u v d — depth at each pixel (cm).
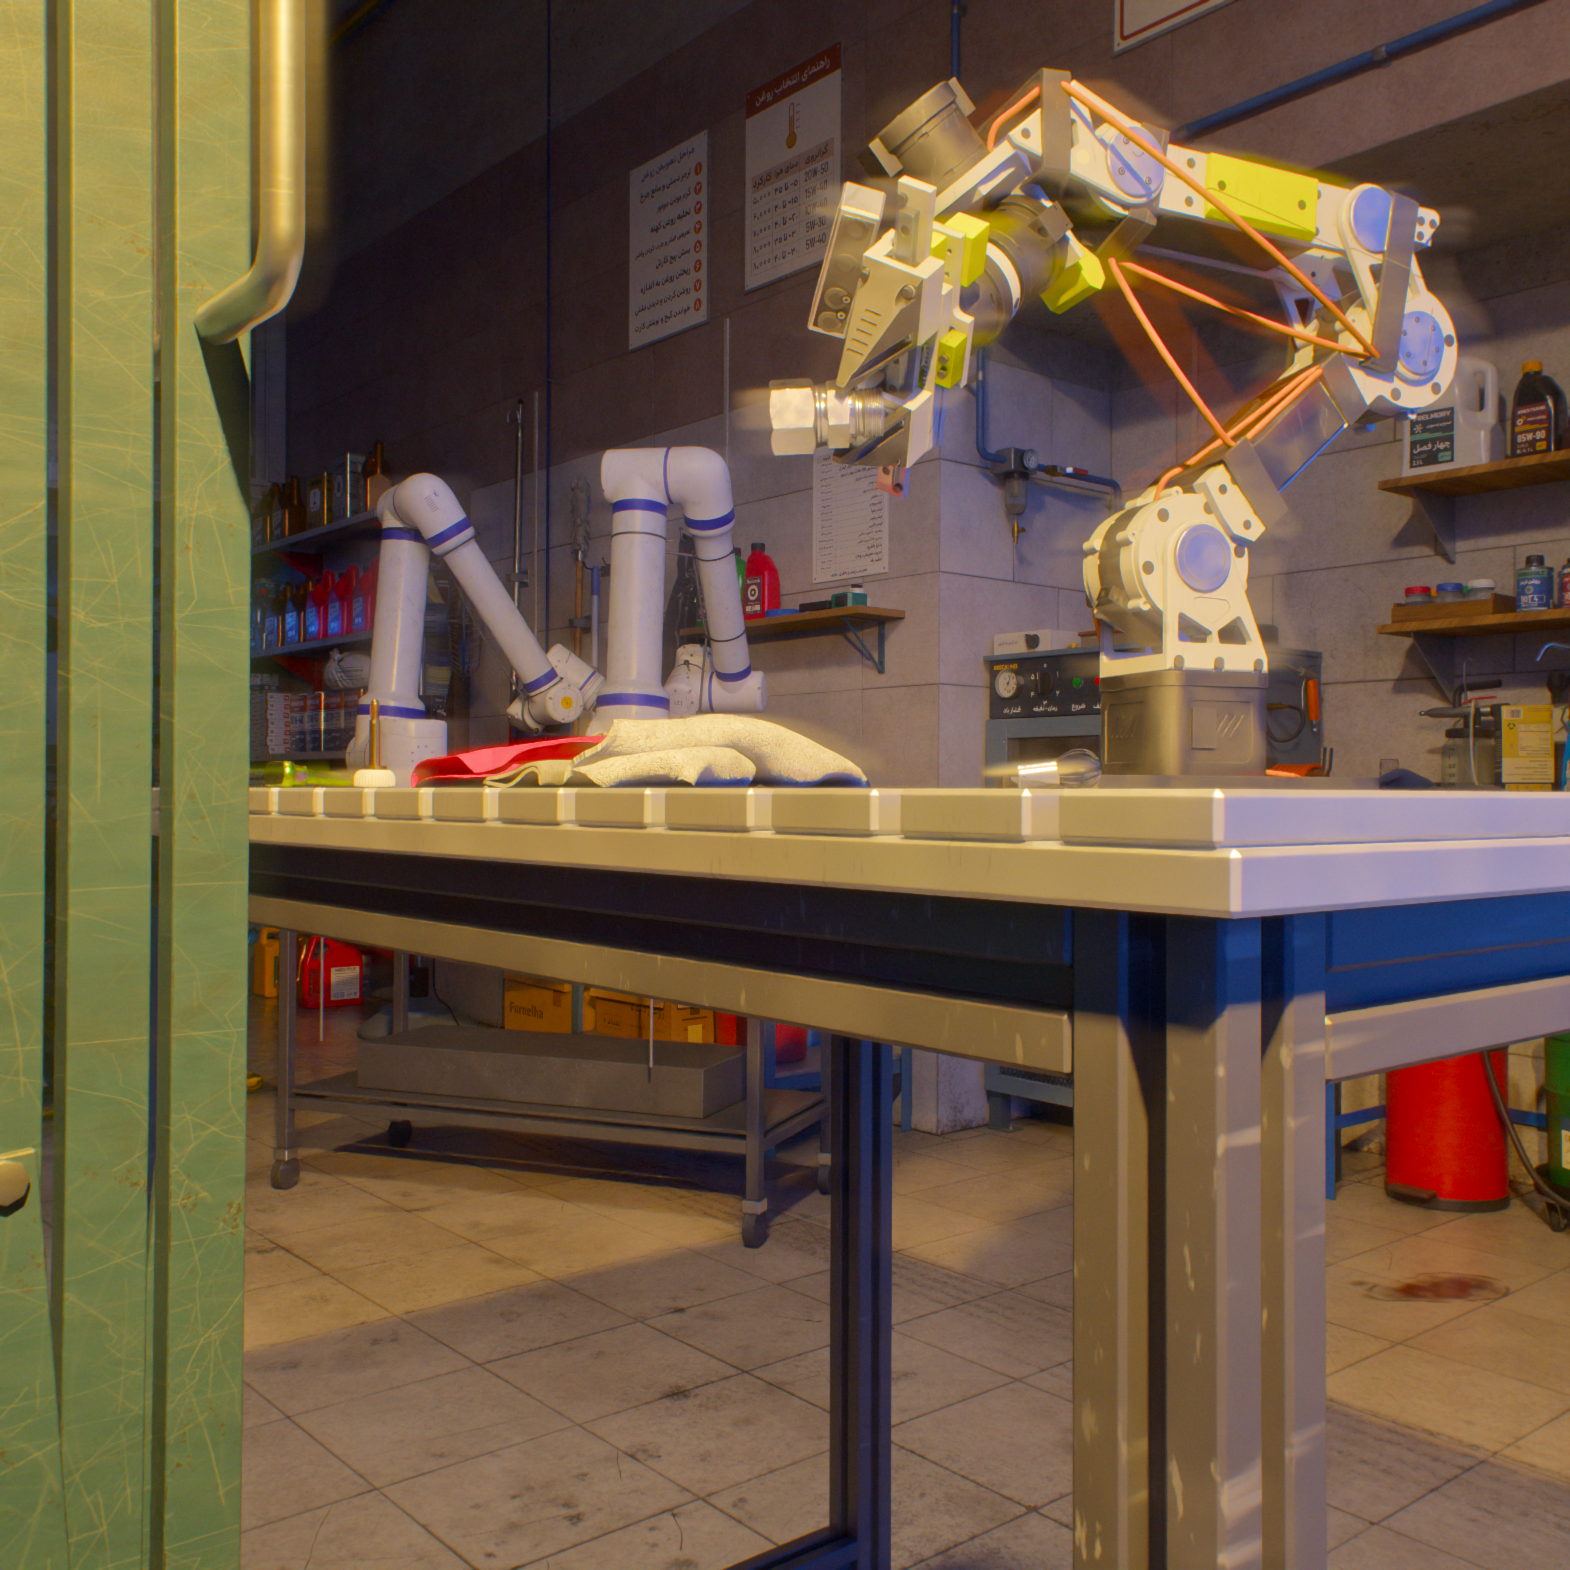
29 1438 36.5
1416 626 339.3
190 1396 39.5
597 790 48.0
